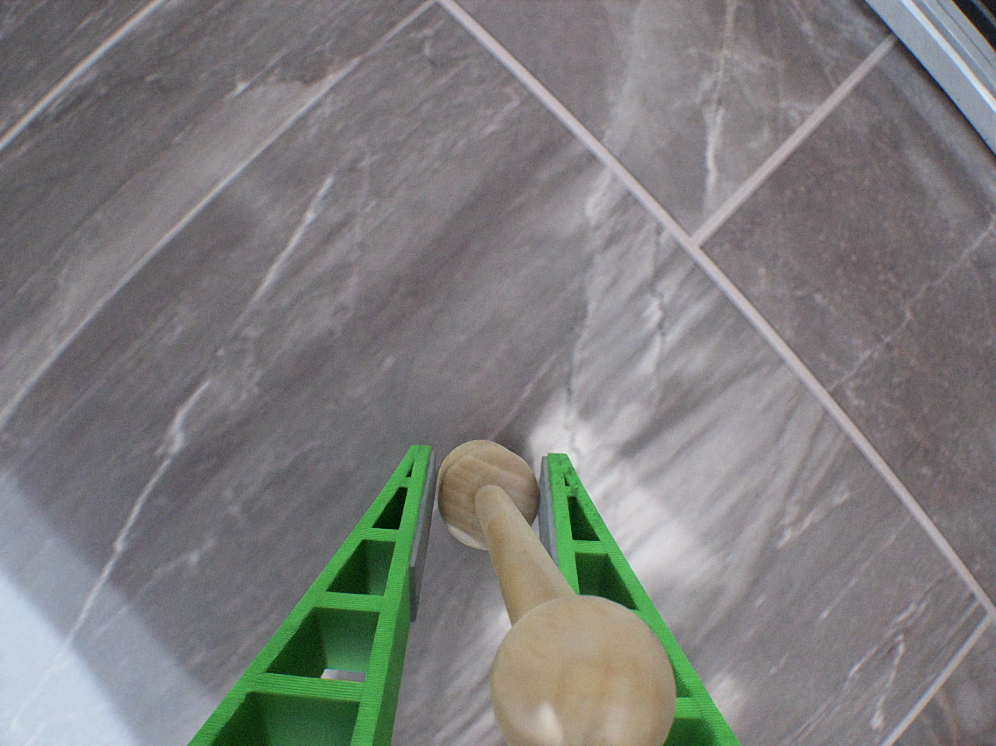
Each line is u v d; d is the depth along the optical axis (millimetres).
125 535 136
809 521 149
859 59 156
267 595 138
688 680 75
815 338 151
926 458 152
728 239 150
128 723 134
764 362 149
